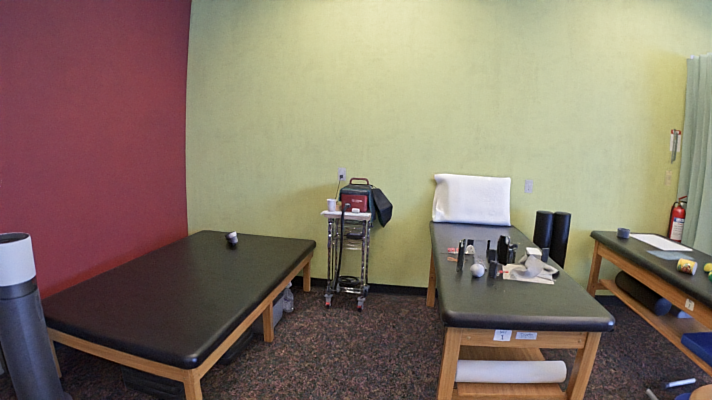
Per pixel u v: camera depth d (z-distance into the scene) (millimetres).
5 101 1648
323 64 3256
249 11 3286
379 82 3201
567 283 1705
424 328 2824
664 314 2144
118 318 1705
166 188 3347
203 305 1969
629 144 2891
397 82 3175
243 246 3150
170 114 3305
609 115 2888
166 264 2573
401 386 2086
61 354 2025
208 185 3632
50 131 2001
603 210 3025
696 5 2538
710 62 2329
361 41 3168
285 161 3457
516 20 2907
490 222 3010
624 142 2898
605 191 2997
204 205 3675
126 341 1513
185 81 3481
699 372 1912
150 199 3118
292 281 3632
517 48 2948
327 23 3189
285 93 3356
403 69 3148
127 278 2241
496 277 1806
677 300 1738
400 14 3072
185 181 3660
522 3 2871
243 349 2392
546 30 2873
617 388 1901
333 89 3278
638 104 2818
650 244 2451
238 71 3397
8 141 1701
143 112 2919
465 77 3069
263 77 3366
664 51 2686
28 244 1400
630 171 2925
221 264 2663
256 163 3508
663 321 2063
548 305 1456
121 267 2427
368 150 3313
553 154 3037
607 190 2992
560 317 1349
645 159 2881
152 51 2920
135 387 1810
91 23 2197
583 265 3132
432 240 2587
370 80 3211
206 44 3408
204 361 1590
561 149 3018
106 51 2393
